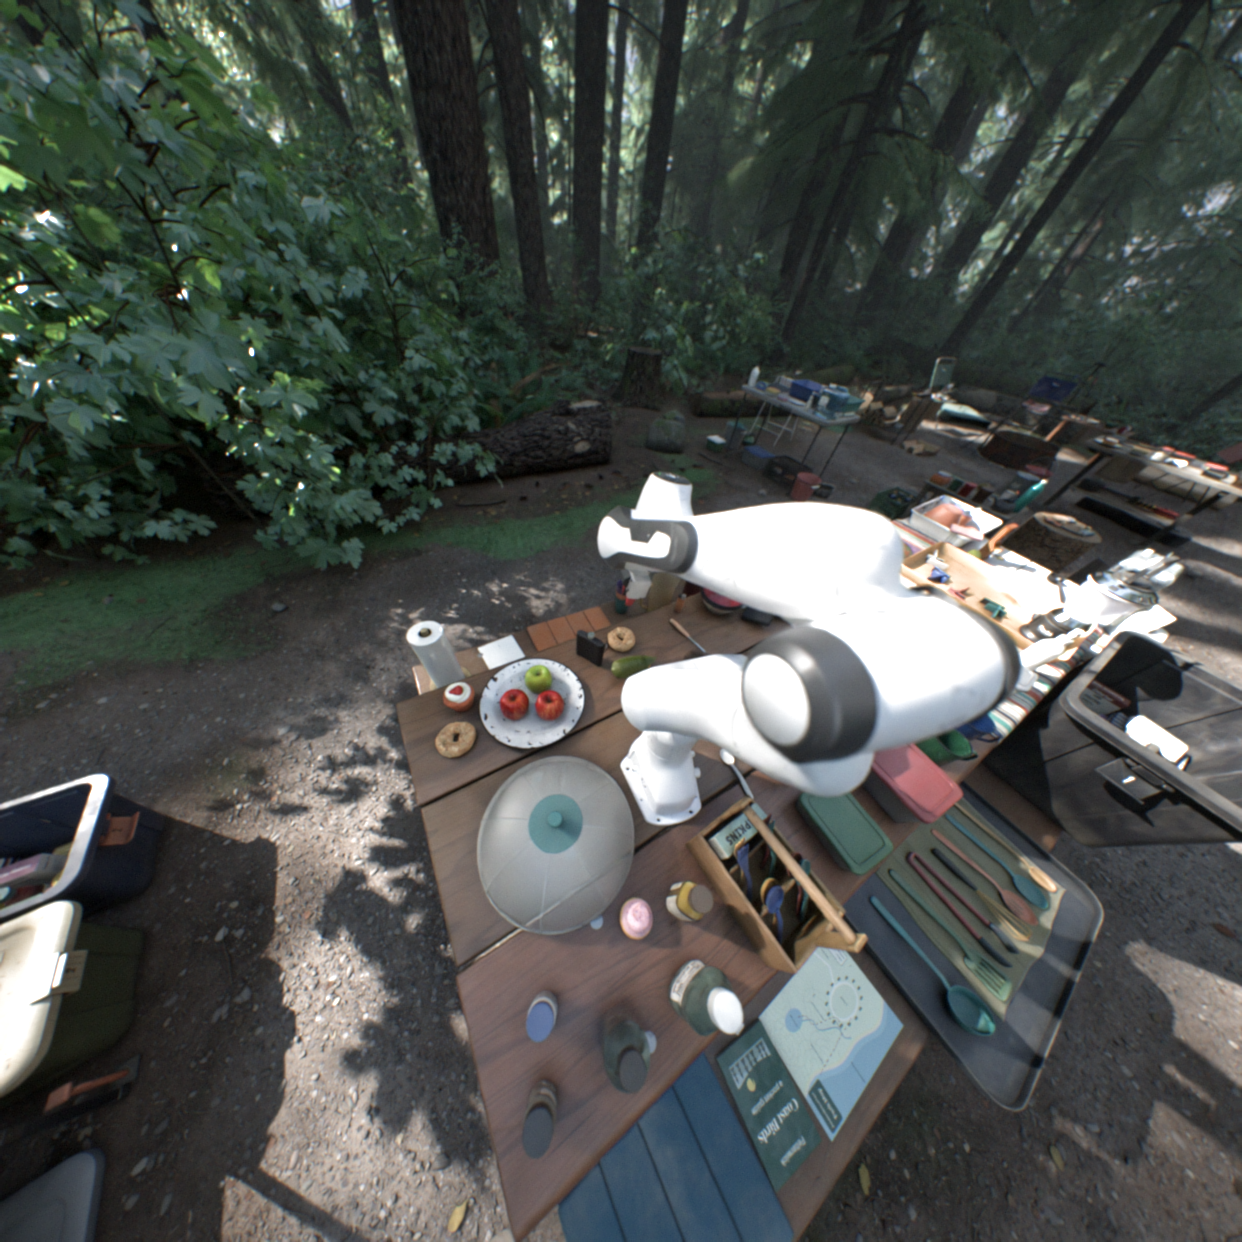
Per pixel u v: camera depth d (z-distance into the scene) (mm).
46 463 1834
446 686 927
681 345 5883
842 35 6951
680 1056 544
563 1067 526
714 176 13744
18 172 1581
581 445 3584
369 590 2355
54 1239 838
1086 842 1106
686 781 737
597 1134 490
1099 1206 1031
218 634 2018
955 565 1564
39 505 1843
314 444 1927
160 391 1461
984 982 855
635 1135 667
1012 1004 845
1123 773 957
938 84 12681
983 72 5154
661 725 521
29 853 1267
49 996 886
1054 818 1158
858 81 5991
